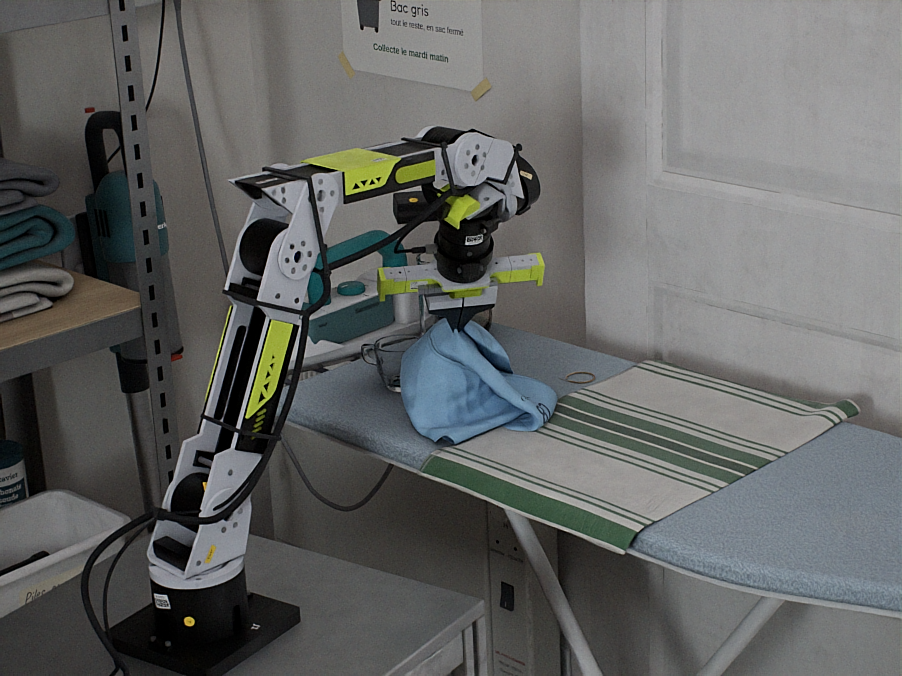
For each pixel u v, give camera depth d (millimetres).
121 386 2715
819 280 2129
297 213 1703
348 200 1746
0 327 2257
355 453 2802
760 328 2223
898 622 2185
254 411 1719
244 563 1761
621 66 2260
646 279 2326
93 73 2671
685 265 2272
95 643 1769
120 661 1686
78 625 1806
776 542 1748
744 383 2259
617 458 1951
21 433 2698
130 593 1867
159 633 1749
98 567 1928
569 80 2403
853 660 2252
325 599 1837
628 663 2546
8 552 2494
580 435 2016
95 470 2827
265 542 1968
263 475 3089
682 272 2279
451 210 1875
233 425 1772
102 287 2398
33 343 2210
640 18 2217
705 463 1928
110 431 2833
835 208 2092
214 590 1717
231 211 2917
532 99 2461
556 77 2419
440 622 1780
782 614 2317
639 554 1805
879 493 1844
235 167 2903
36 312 2308
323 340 2300
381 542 2816
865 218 2063
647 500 1846
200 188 2861
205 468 1767
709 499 1848
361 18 2666
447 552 2704
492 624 2674
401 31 2611
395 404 2136
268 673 1700
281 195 1690
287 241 1702
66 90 2644
